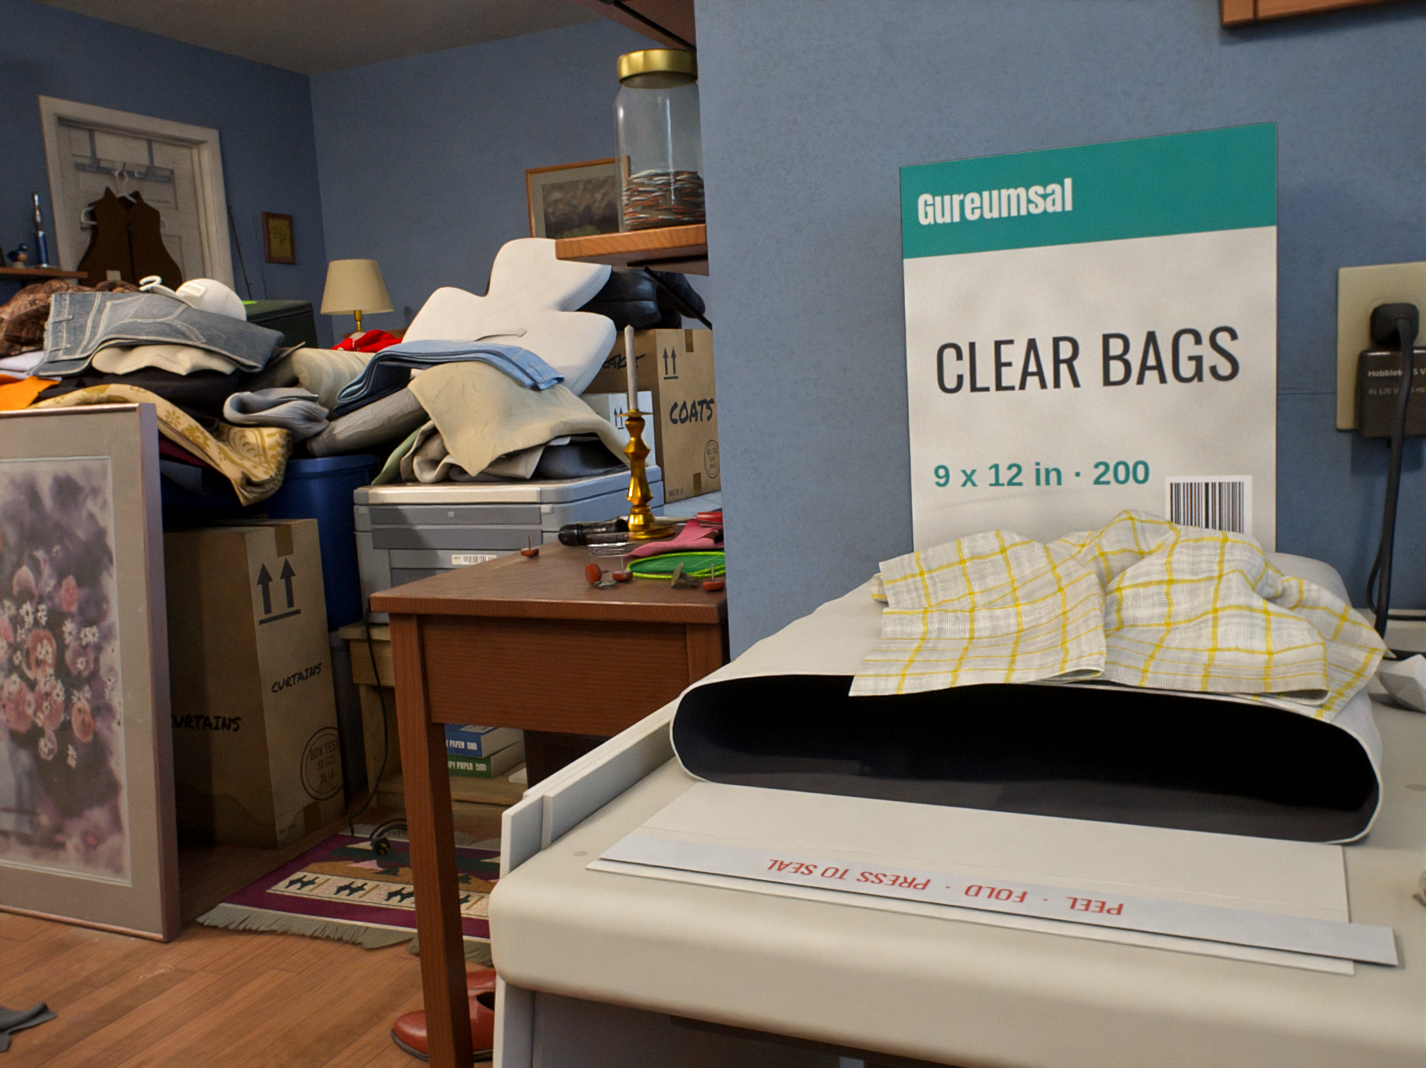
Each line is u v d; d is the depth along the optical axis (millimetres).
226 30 5191
